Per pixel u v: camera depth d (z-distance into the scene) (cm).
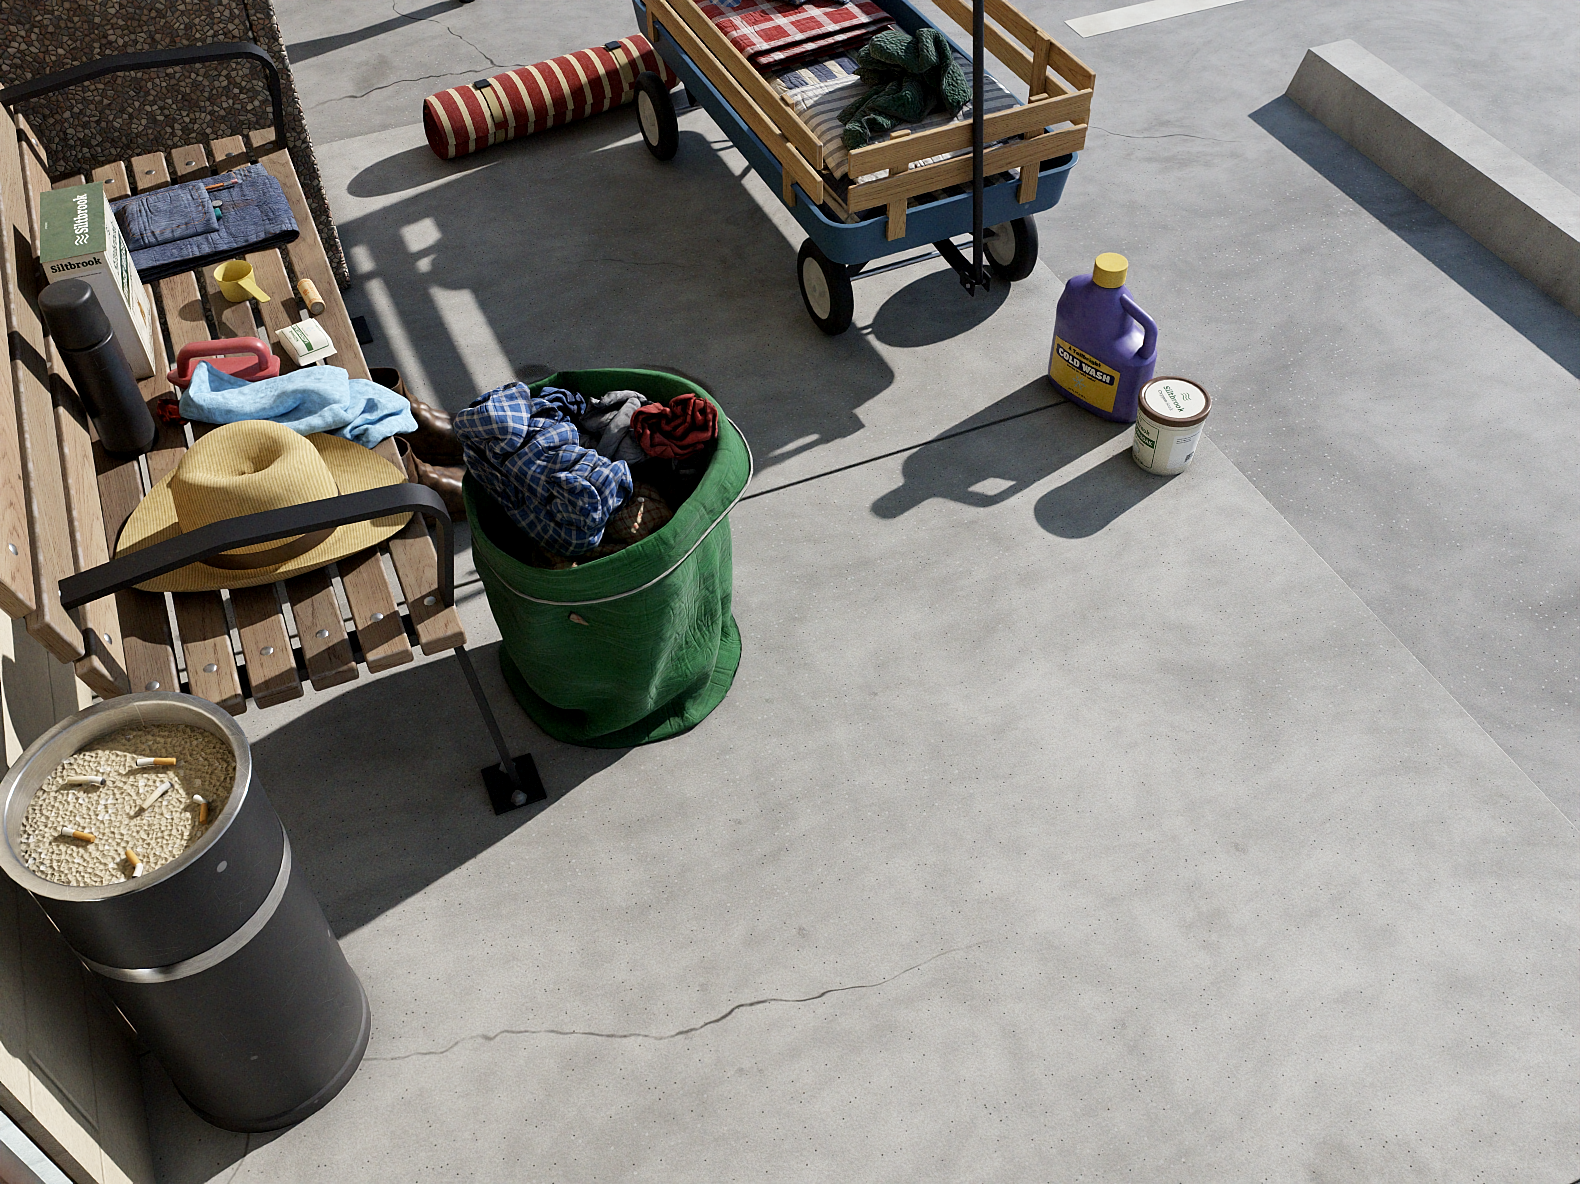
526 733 229.7
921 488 266.1
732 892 209.9
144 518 199.5
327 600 189.9
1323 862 211.8
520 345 296.1
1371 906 206.9
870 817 218.2
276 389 213.7
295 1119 187.1
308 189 290.5
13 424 177.1
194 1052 170.6
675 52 314.0
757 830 216.9
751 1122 187.1
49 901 147.4
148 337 223.7
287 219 245.5
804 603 247.4
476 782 223.5
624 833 216.9
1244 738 227.0
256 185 252.3
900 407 281.4
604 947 204.3
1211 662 237.4
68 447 191.7
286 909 166.3
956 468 269.5
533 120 342.9
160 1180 183.2
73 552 178.2
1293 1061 191.6
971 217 276.3
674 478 215.3
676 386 219.0
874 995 198.8
